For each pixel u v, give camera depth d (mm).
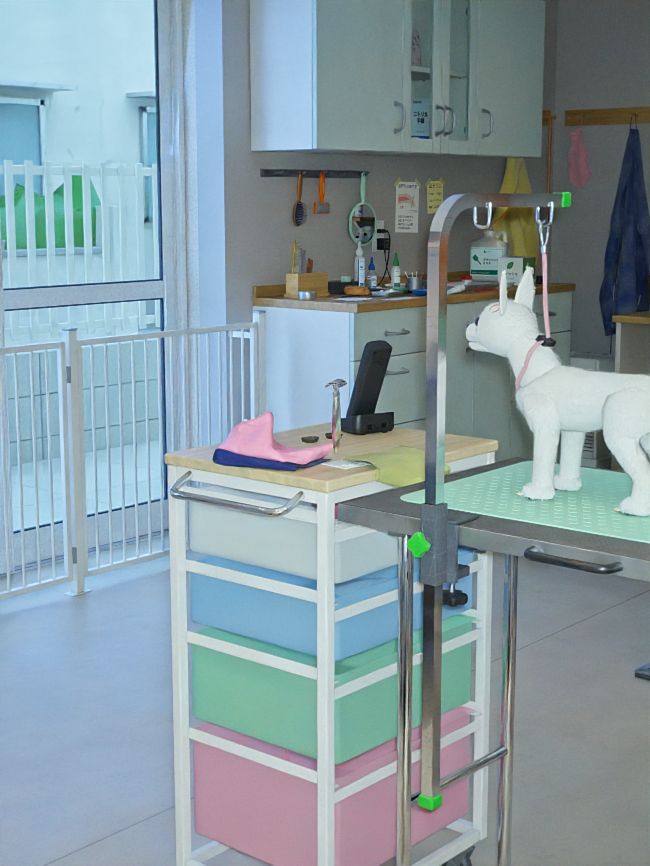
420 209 5597
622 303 6048
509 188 5946
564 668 3570
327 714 2055
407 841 2058
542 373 1940
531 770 2937
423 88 5422
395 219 5477
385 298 4843
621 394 1846
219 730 2365
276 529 2119
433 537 1796
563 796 2809
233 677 2225
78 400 4148
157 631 3874
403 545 1979
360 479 2046
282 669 2126
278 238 4971
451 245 5788
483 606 2360
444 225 1738
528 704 3317
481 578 2355
